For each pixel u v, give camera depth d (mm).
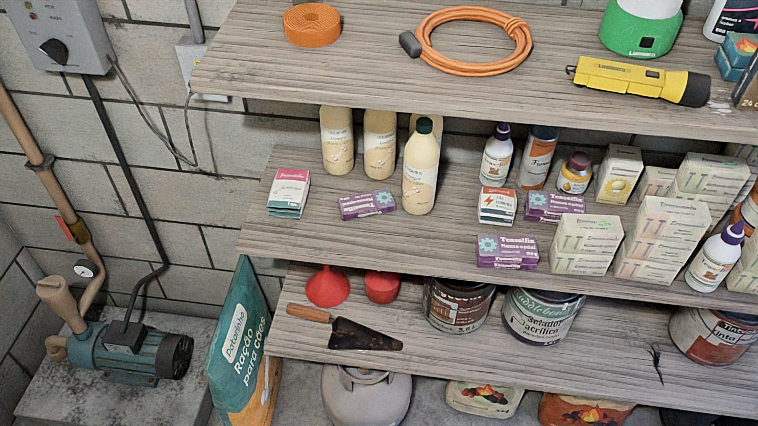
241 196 1467
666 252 999
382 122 1127
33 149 1390
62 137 1399
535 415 1844
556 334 1388
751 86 770
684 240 969
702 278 1029
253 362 1586
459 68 834
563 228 1008
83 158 1444
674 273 1034
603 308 1500
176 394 1758
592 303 1511
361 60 872
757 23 874
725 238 969
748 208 1042
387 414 1654
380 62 868
